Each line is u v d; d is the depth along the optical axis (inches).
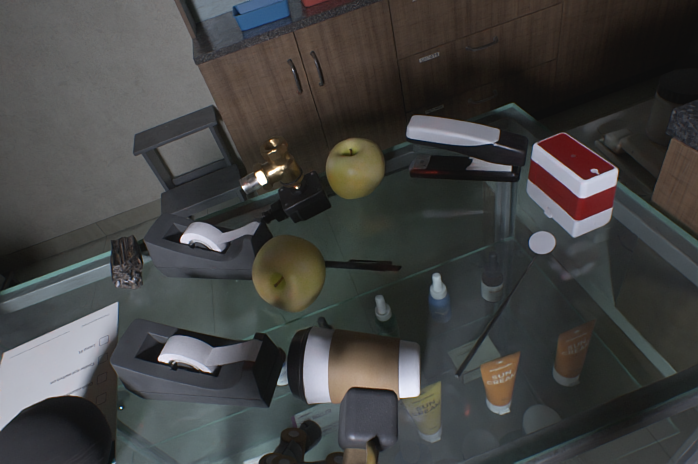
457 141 20.54
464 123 20.83
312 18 62.30
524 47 75.19
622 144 30.34
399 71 72.00
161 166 85.60
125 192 90.98
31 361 20.00
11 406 18.41
